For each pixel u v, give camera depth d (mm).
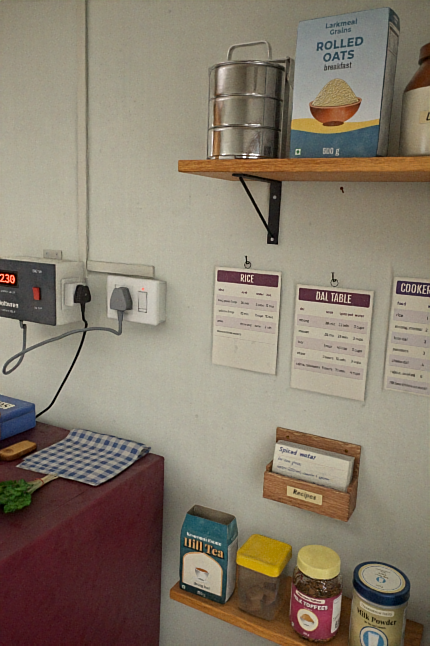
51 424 1452
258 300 1116
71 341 1378
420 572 1045
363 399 1044
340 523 1107
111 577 1108
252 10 1046
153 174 1198
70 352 1385
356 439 1067
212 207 1142
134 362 1295
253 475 1186
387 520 1061
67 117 1286
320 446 1095
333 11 978
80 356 1371
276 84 896
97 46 1220
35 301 1271
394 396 1021
